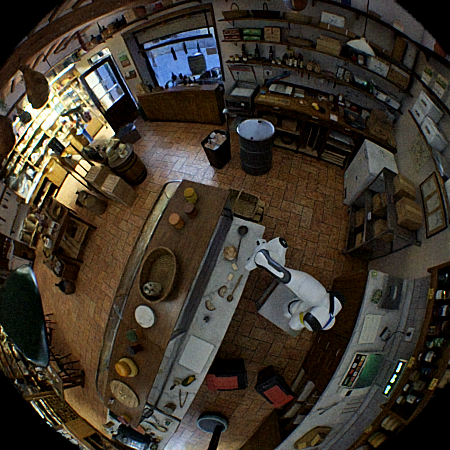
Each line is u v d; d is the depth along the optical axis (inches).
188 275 34.82
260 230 53.49
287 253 83.75
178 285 34.19
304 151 101.45
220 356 67.47
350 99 70.49
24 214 92.95
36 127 74.70
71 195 121.62
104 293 84.38
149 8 36.78
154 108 120.83
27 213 94.71
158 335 30.15
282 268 29.82
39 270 95.77
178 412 30.81
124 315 32.21
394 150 60.55
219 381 47.38
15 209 78.92
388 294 36.59
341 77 57.43
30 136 71.78
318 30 40.60
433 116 21.84
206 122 124.75
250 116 92.25
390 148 61.49
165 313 32.05
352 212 80.92
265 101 78.12
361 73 51.07
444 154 22.75
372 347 32.31
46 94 22.86
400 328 30.54
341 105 70.03
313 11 30.30
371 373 25.17
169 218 36.56
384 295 36.87
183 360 39.71
